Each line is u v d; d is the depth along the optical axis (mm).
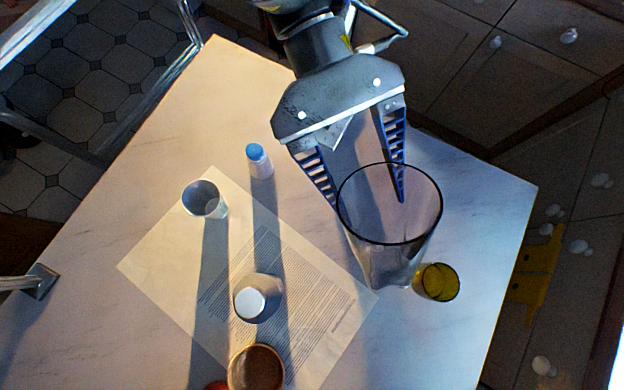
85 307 576
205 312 579
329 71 224
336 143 674
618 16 728
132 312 576
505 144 1360
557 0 780
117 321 570
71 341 558
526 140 1193
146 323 571
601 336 514
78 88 1615
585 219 710
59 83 1620
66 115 1567
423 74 1244
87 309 575
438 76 1204
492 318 593
